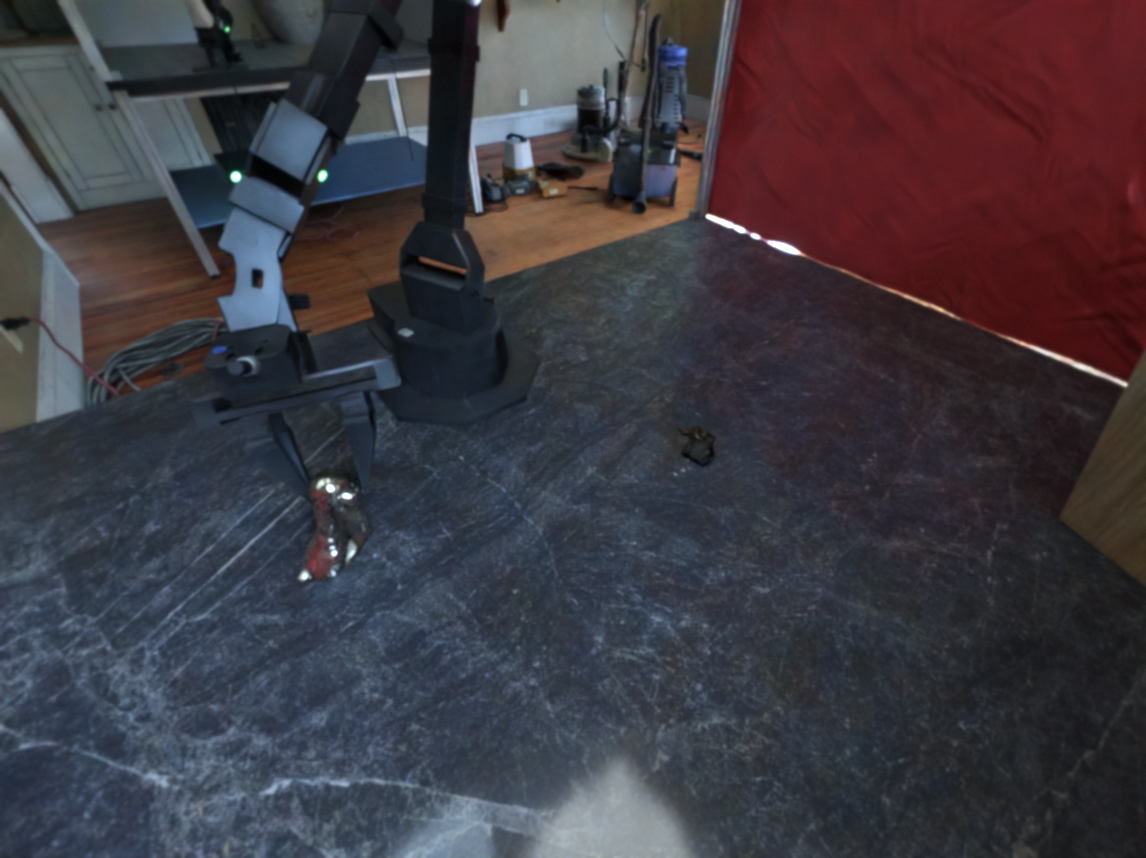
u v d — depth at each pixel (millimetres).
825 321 788
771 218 983
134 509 505
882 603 443
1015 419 625
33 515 497
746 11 864
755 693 387
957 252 773
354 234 2830
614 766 351
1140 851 321
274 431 411
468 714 373
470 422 597
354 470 547
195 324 2071
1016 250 711
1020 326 744
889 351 730
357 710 374
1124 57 568
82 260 2545
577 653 407
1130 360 671
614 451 574
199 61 2229
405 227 2912
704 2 4459
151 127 3018
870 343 745
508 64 4010
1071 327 703
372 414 462
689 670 399
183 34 2646
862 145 808
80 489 522
